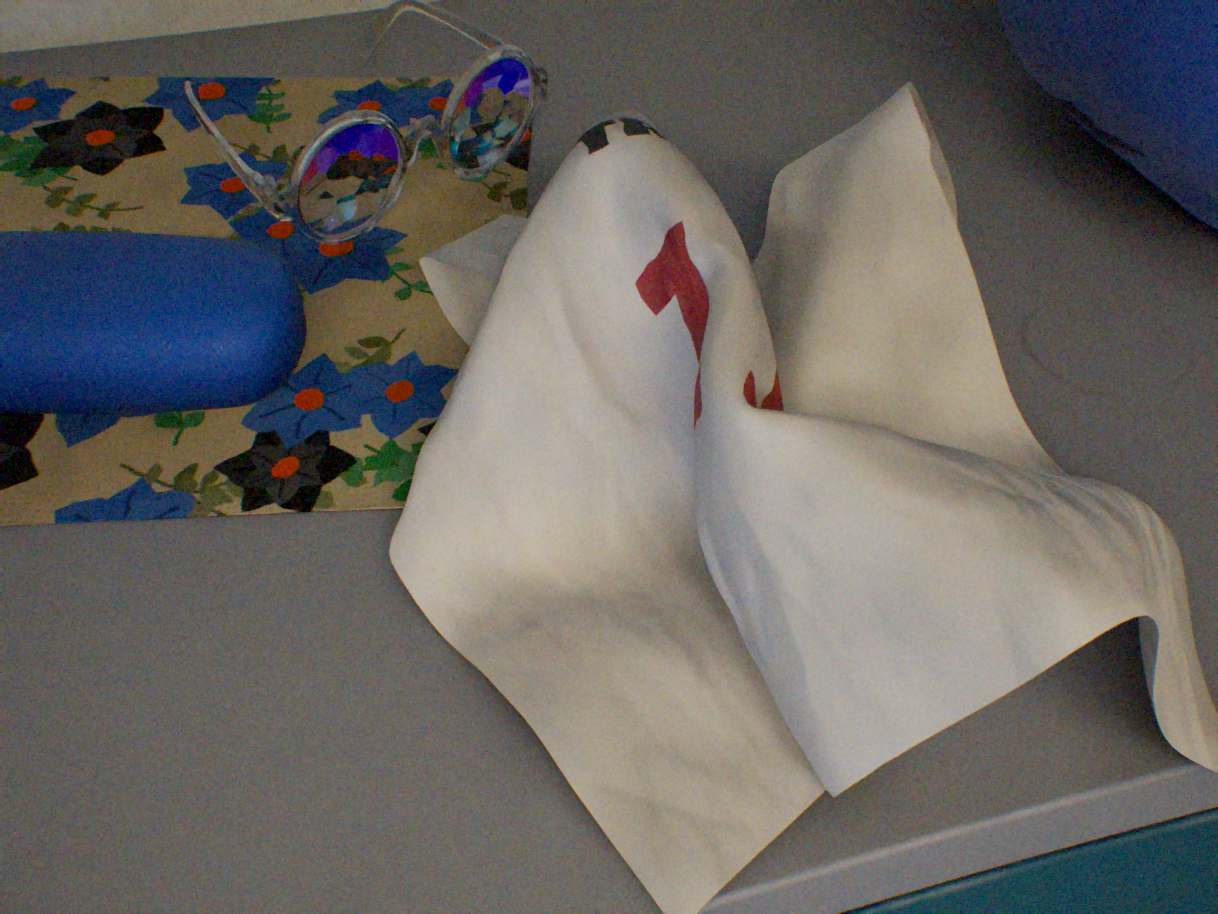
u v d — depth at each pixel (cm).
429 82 64.3
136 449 46.2
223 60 66.0
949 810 35.7
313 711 38.3
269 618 40.8
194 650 40.0
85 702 38.8
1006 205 56.0
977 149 59.1
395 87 63.9
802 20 68.2
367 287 52.7
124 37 68.6
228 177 58.4
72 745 37.8
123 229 55.6
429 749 37.3
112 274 46.0
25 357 44.8
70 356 44.8
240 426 46.9
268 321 45.5
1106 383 47.9
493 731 37.7
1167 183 52.4
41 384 45.3
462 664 39.4
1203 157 47.5
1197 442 45.6
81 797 36.6
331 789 36.5
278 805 36.2
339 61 65.9
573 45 66.9
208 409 46.4
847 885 35.2
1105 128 52.0
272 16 70.0
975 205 56.1
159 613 41.1
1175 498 43.8
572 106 62.7
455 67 65.5
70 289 45.5
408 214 56.3
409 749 37.3
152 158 59.5
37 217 56.2
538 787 36.4
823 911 35.6
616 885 34.3
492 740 37.5
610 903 34.0
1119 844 38.1
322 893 34.4
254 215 56.3
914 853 35.3
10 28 67.1
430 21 68.9
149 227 55.7
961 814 35.7
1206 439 45.7
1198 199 51.5
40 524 43.9
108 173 58.6
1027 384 47.9
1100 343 49.5
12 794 36.8
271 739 37.7
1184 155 48.0
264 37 67.7
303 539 43.1
